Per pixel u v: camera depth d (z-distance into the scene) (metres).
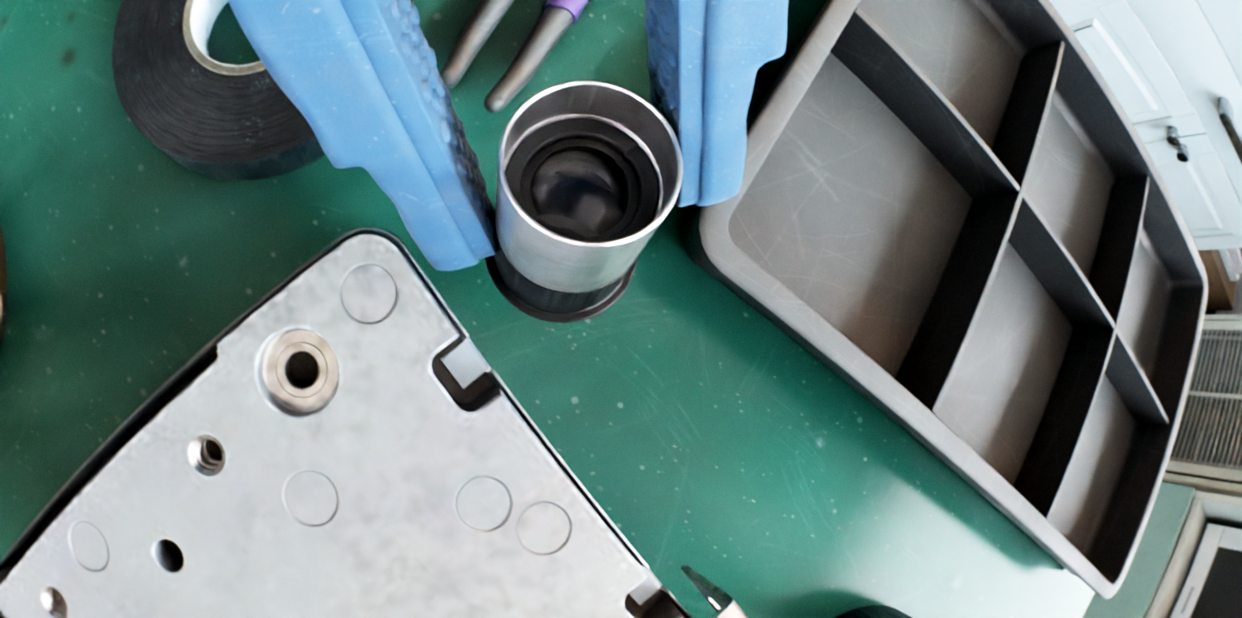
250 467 0.095
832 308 0.189
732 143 0.097
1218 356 1.230
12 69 0.106
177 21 0.112
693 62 0.079
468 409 0.112
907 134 0.200
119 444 0.095
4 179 0.109
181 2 0.112
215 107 0.118
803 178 0.186
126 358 0.127
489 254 0.109
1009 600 0.230
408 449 0.104
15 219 0.112
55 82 0.114
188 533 0.090
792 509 0.189
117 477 0.085
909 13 0.202
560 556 0.113
